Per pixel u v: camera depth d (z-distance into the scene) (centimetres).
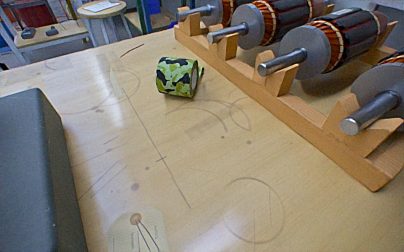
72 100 31.3
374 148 18.4
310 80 33.9
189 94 28.8
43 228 12.7
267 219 18.6
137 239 17.6
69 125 27.5
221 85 33.4
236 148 24.3
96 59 40.2
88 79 35.3
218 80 34.4
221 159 23.3
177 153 24.0
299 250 16.8
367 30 27.0
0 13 180.5
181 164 22.9
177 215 19.0
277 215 18.9
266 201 19.8
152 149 24.5
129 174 22.1
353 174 21.2
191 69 27.3
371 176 19.6
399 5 39.9
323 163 22.7
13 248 11.9
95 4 146.6
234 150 24.1
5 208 13.6
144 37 47.1
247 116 28.1
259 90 28.6
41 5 223.5
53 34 187.9
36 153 16.8
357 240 17.3
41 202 13.9
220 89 32.6
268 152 23.9
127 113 29.0
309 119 23.4
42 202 13.9
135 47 43.6
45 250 11.9
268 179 21.4
